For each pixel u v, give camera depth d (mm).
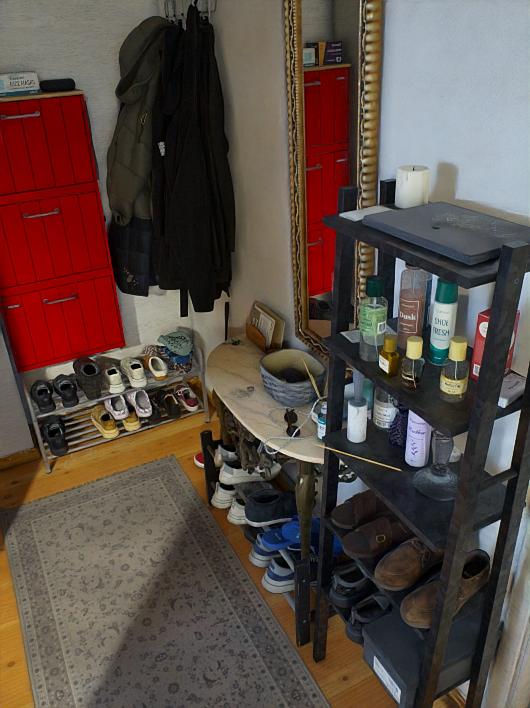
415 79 1293
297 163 1782
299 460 1732
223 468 2190
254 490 2422
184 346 2893
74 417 3174
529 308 1174
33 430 3094
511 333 951
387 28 1330
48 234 2568
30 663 1947
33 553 2371
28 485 2745
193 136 2202
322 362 2020
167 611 2108
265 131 1968
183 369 2955
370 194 1505
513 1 1030
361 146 1470
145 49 2418
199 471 2783
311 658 1929
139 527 2474
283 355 2019
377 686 1835
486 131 1158
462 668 1456
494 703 1588
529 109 1059
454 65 1186
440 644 1284
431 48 1229
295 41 1613
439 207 1190
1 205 2594
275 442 1733
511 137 1109
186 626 2051
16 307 2632
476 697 1500
